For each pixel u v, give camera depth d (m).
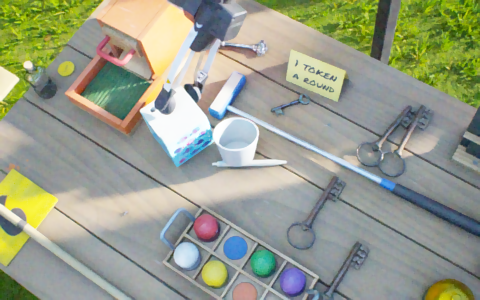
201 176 1.104
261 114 1.146
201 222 1.014
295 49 1.199
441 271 0.995
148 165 1.123
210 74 1.192
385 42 1.441
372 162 1.086
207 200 1.084
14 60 2.139
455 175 1.064
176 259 1.001
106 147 1.146
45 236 1.083
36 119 1.186
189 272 1.024
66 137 1.163
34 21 2.204
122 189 1.107
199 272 1.016
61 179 1.127
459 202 1.041
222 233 1.036
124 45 1.107
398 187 1.039
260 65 1.191
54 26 2.186
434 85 1.949
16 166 1.147
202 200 1.085
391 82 1.150
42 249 1.073
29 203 1.107
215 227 1.019
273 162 1.092
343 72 1.092
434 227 1.027
